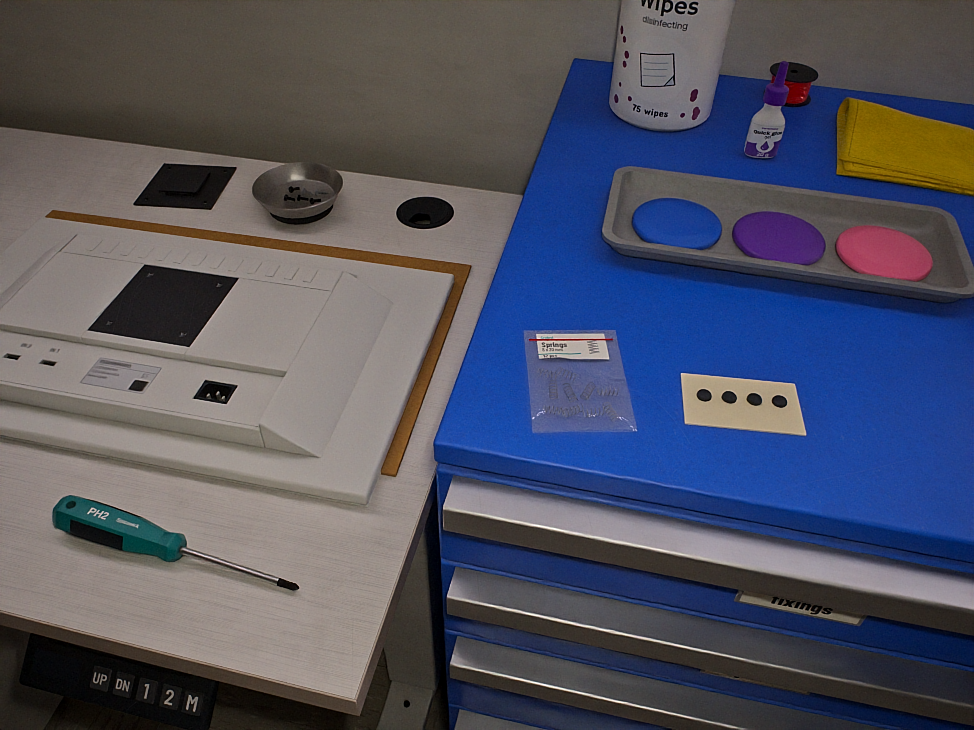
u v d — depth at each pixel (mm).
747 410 493
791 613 507
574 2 849
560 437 476
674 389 507
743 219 635
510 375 514
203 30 970
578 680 609
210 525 614
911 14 781
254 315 725
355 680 526
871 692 503
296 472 632
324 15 922
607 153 730
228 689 1257
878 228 627
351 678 527
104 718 1219
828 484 453
